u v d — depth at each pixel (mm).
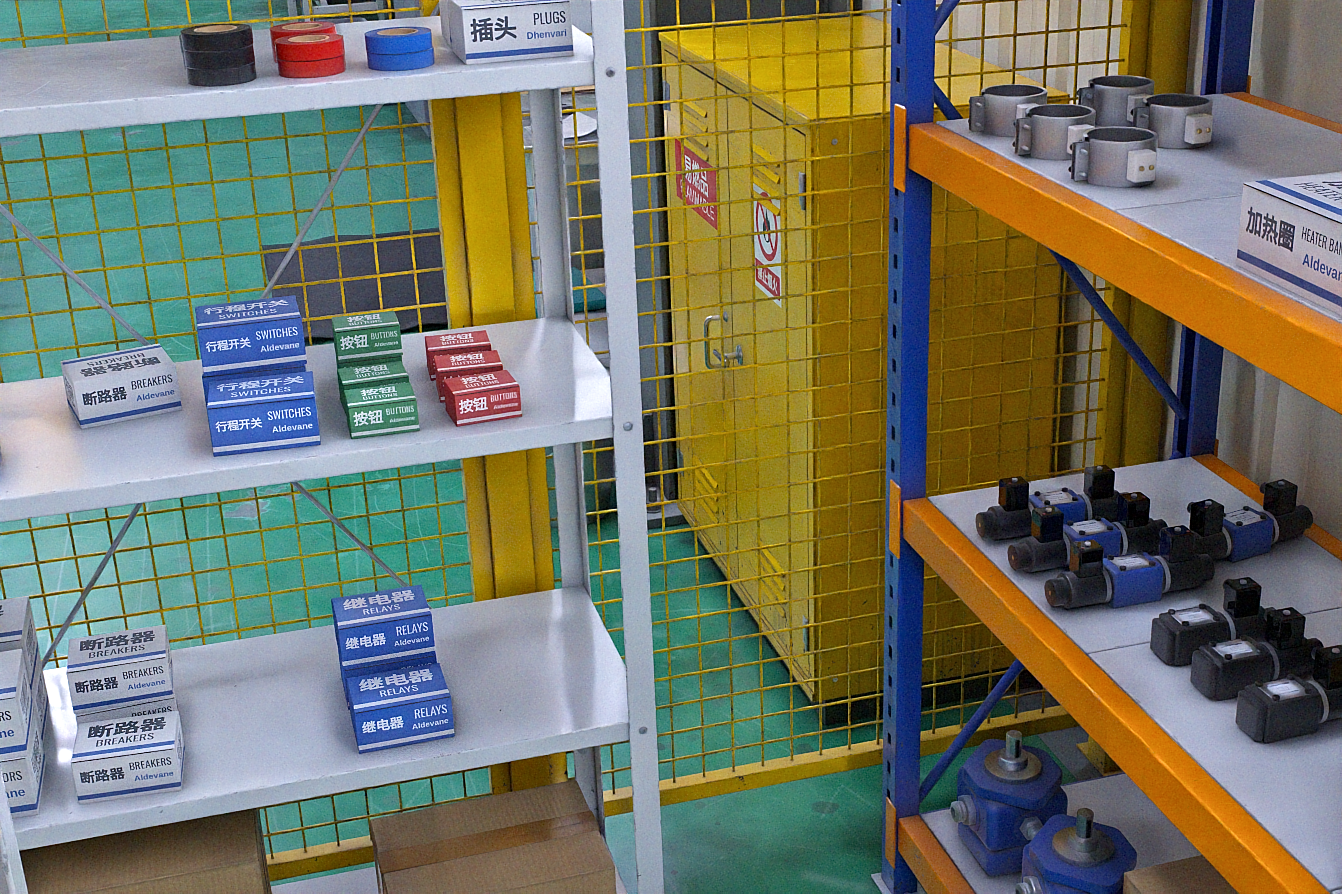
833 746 3148
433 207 6737
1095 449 2830
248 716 2272
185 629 3640
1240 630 2033
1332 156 2036
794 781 3049
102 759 2082
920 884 2772
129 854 2203
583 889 2345
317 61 1859
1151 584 2160
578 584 2585
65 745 2222
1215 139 2133
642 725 2233
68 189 7200
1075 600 2139
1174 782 1827
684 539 3957
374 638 2250
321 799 3047
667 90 3568
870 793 3008
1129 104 2191
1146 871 2053
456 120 2314
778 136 2932
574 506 2537
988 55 3255
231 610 3712
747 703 3294
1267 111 2266
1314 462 2435
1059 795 2509
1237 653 1951
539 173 2344
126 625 2471
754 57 2419
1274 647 1969
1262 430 2526
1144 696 1968
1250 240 1633
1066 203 1889
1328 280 1527
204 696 2323
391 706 2169
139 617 3697
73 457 2007
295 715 2271
